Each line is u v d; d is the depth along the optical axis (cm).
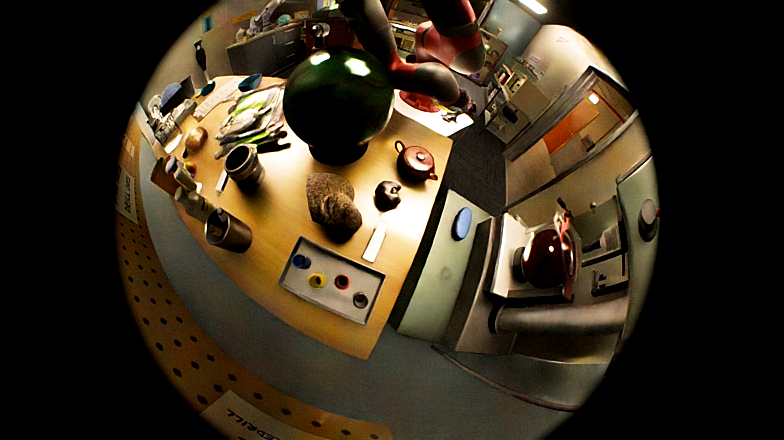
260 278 24.9
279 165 33.1
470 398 16.0
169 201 21.3
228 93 37.9
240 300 21.1
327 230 31.0
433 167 35.6
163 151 22.1
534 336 59.7
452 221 70.7
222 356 6.2
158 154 20.5
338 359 22.3
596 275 21.5
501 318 44.1
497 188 174.9
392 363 29.1
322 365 18.0
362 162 37.7
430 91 31.6
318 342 25.4
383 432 6.2
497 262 50.5
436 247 65.0
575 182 71.0
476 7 15.7
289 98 18.8
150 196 10.5
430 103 60.0
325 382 13.9
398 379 21.8
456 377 26.8
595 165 49.3
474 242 68.1
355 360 24.6
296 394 9.0
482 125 220.9
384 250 32.1
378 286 29.2
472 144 192.0
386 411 11.3
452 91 31.7
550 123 119.3
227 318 13.6
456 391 19.2
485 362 43.0
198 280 14.4
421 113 60.3
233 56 87.8
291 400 6.8
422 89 32.2
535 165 234.1
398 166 36.4
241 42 74.0
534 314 32.3
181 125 28.0
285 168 33.2
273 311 23.5
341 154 33.7
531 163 230.3
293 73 17.4
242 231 23.2
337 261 29.3
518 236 55.3
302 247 28.6
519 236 55.5
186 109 26.6
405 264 32.0
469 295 53.4
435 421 9.6
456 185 159.4
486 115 206.2
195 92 41.1
